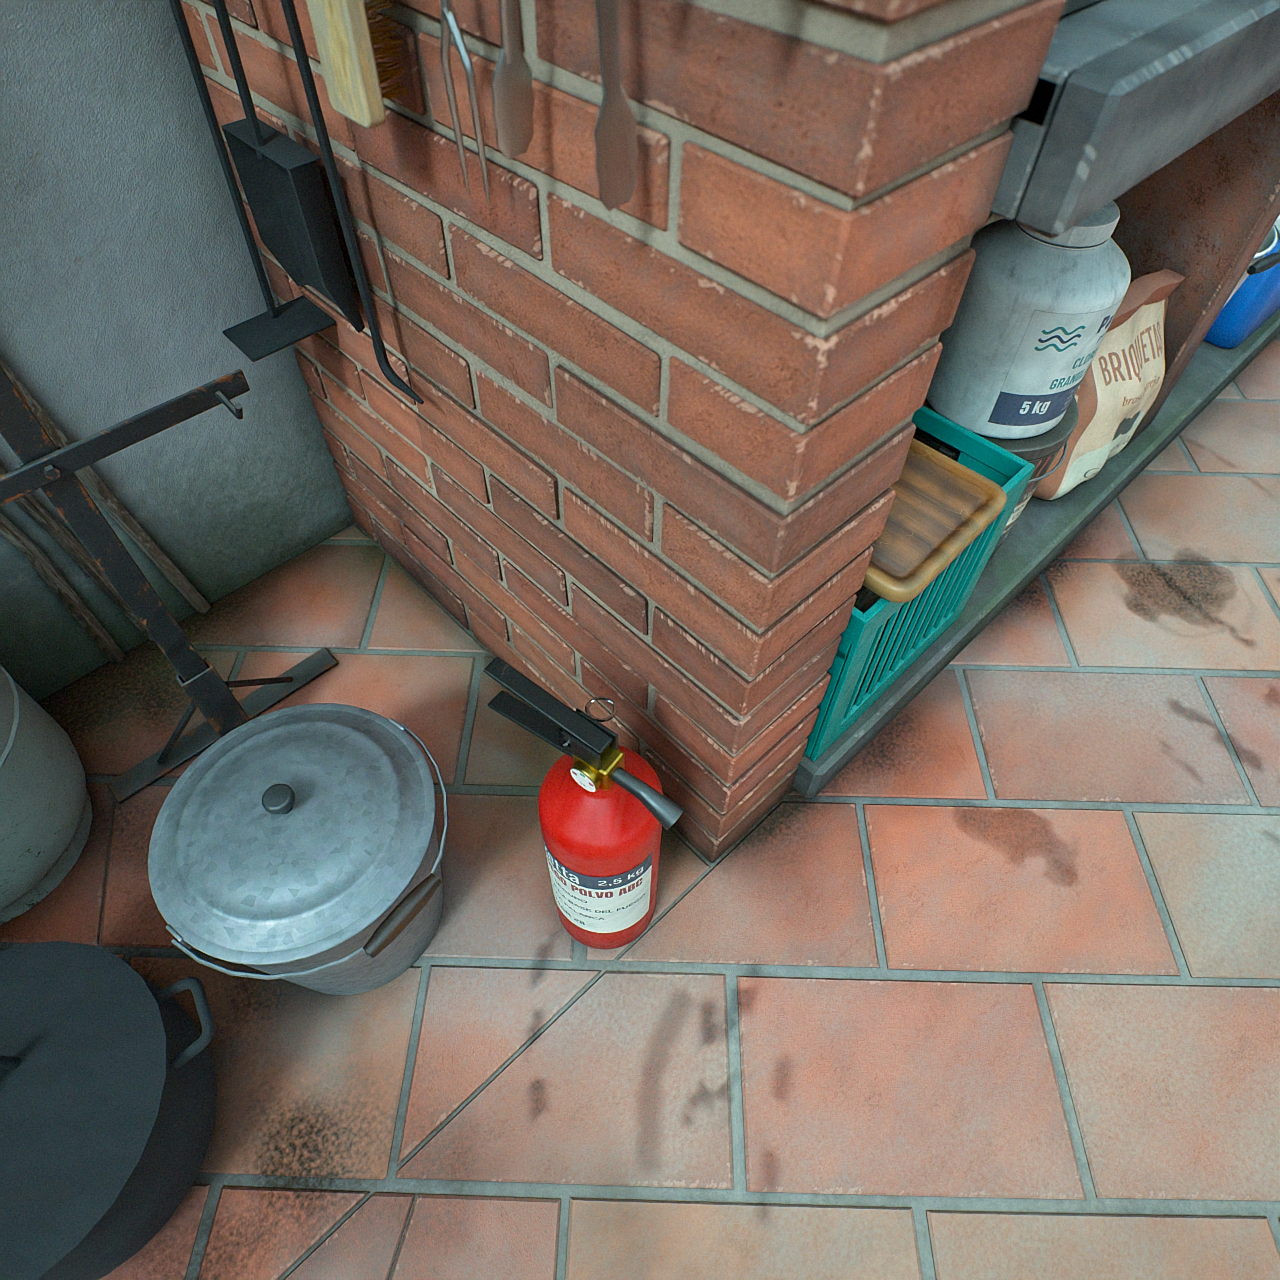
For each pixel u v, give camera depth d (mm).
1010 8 405
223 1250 818
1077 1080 917
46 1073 727
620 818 768
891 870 1063
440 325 796
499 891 1044
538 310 655
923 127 403
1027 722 1200
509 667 754
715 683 782
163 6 839
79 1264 701
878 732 1173
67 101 831
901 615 949
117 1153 700
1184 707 1217
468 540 1063
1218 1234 830
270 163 815
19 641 1134
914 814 1111
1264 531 1440
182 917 766
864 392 550
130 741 1170
